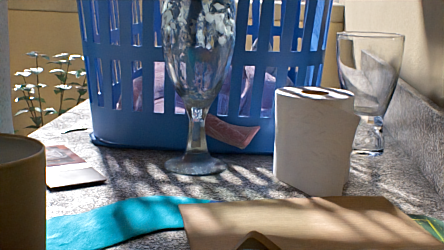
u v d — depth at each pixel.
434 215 0.648
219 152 0.852
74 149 0.852
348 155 0.678
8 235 0.341
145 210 0.621
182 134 0.848
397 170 0.803
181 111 0.855
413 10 0.945
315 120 0.701
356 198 0.660
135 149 0.862
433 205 0.678
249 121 0.837
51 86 1.908
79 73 1.703
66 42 1.885
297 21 1.293
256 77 0.822
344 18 1.810
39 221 0.361
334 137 0.688
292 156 0.721
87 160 0.802
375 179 0.762
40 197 0.360
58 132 0.943
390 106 0.997
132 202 0.644
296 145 0.715
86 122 1.014
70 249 0.530
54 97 1.912
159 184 0.716
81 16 0.861
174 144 0.852
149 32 0.819
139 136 0.854
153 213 0.612
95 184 0.709
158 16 1.321
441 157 0.702
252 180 0.742
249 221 0.591
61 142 0.886
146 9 0.813
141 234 0.566
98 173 0.730
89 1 0.832
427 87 0.846
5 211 0.338
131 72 0.834
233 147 0.847
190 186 0.713
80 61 1.890
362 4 1.466
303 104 0.710
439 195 0.711
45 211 0.371
